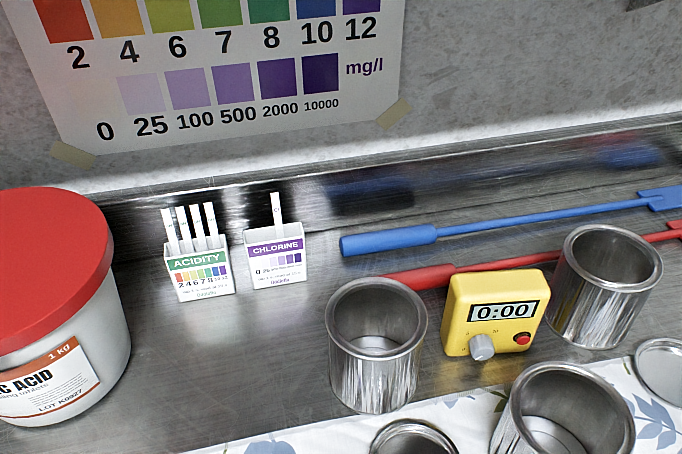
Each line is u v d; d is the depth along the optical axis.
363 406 0.409
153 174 0.503
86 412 0.422
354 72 0.471
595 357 0.455
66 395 0.390
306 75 0.463
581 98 0.556
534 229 0.570
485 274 0.416
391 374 0.379
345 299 0.423
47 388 0.372
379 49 0.461
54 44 0.400
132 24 0.403
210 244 0.484
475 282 0.410
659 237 0.547
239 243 0.556
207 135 0.481
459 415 0.417
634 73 0.549
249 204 0.523
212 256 0.469
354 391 0.399
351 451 0.397
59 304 0.332
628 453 0.315
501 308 0.407
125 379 0.443
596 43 0.513
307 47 0.446
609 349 0.461
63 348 0.358
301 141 0.515
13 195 0.410
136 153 0.484
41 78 0.415
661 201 0.590
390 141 0.539
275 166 0.528
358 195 0.546
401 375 0.386
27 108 0.434
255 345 0.466
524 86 0.529
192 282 0.486
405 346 0.372
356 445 0.400
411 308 0.420
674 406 0.411
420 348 0.387
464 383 0.438
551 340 0.468
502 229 0.570
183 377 0.444
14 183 0.477
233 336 0.473
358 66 0.468
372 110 0.502
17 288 0.342
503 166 0.564
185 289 0.490
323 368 0.449
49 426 0.414
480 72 0.507
